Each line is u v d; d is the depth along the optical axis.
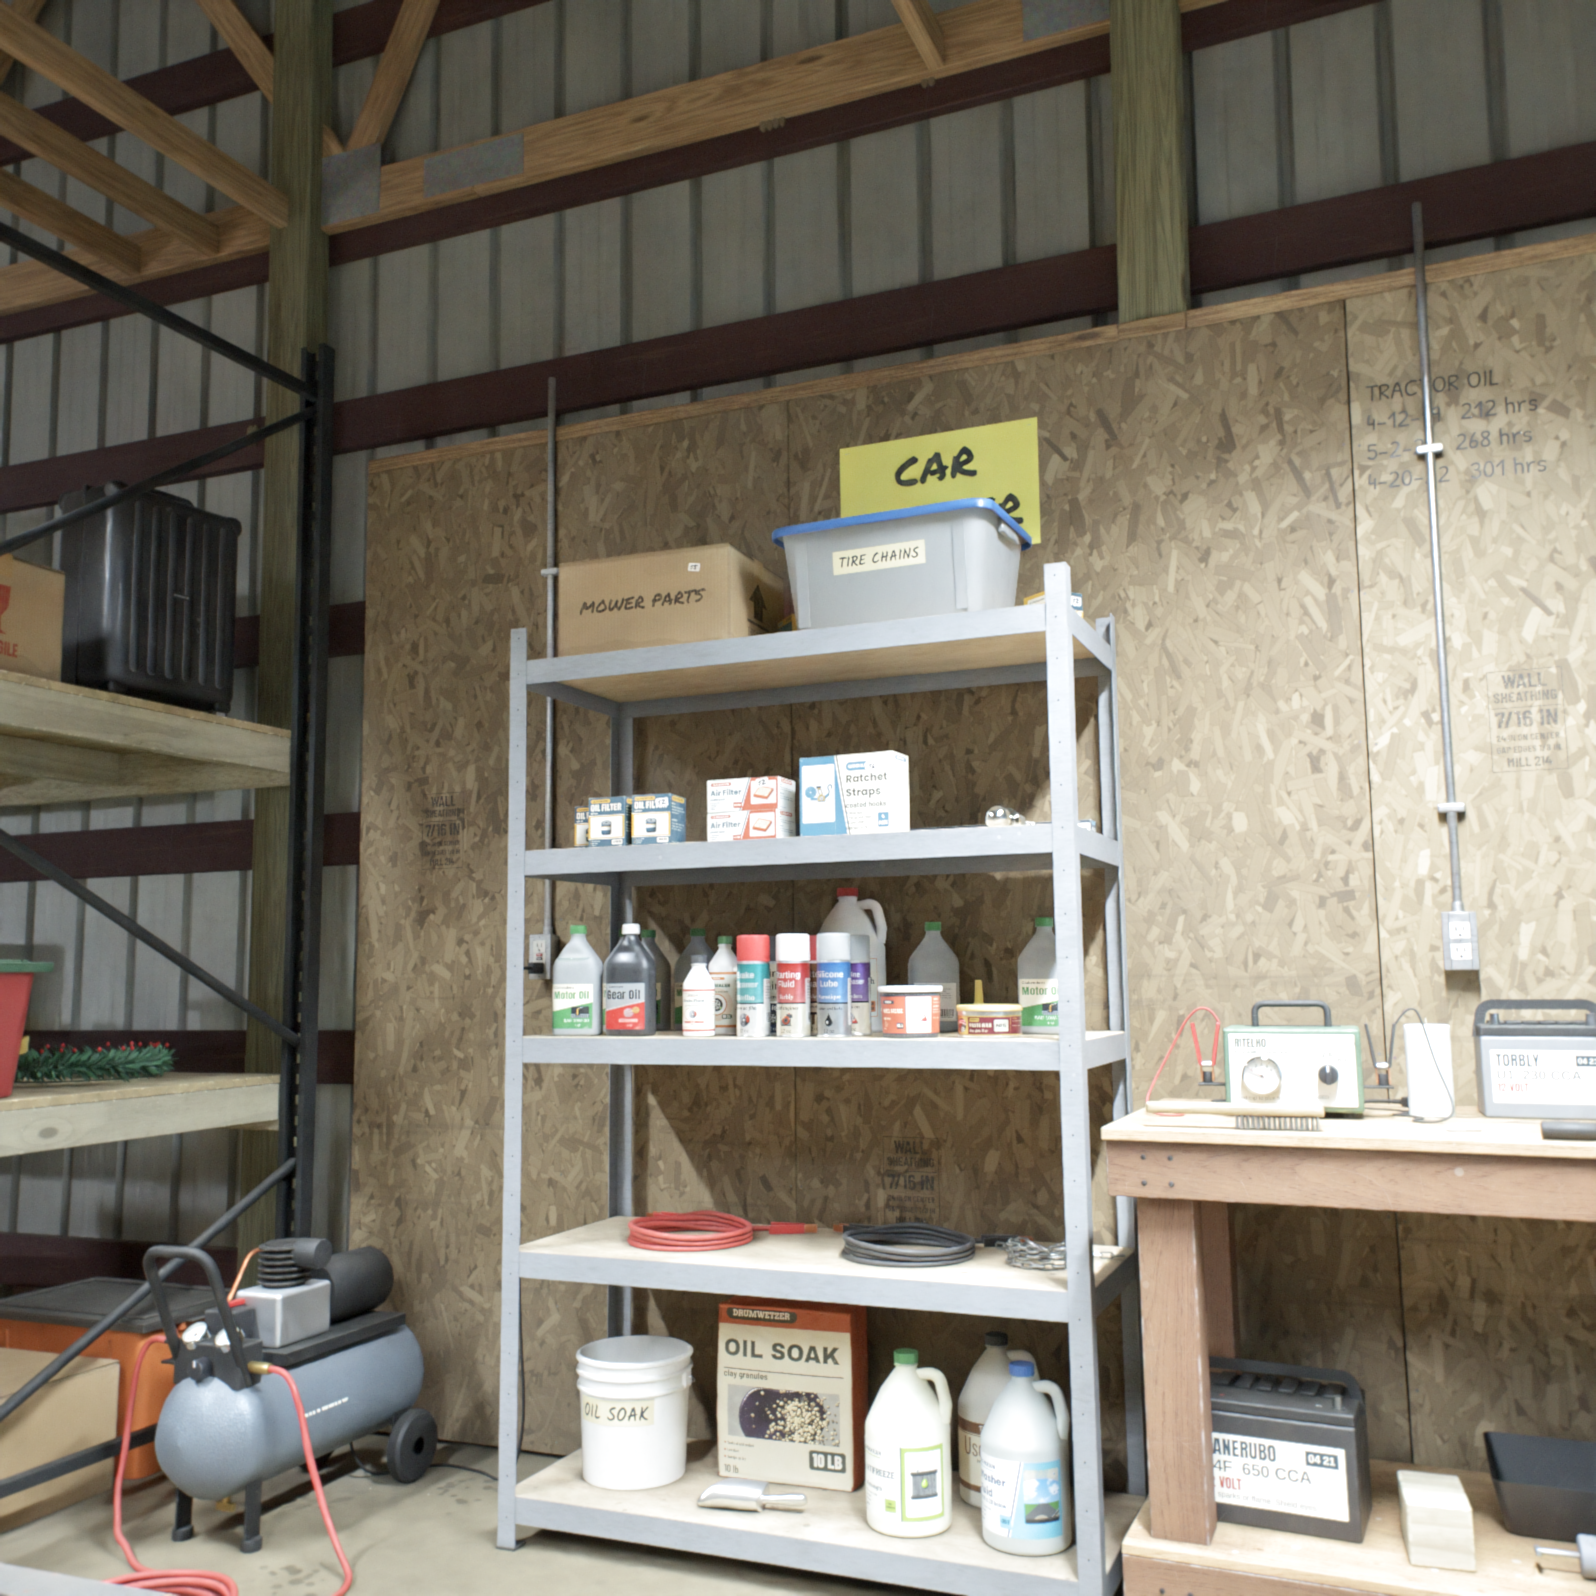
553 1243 3.017
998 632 2.678
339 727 4.054
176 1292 3.644
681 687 3.320
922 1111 3.145
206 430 4.310
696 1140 3.347
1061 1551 2.580
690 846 2.881
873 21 3.625
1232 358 3.052
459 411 3.956
